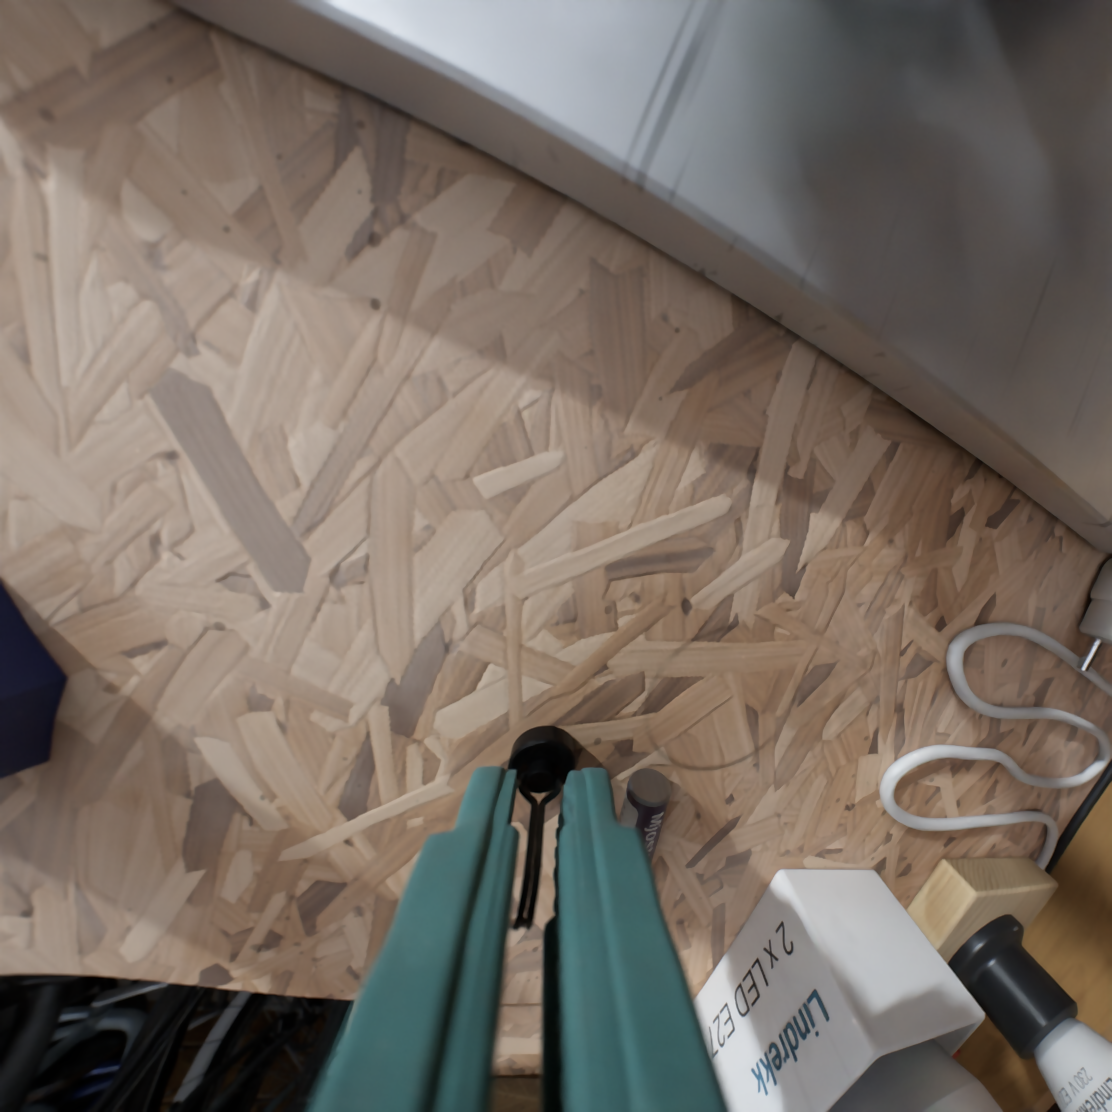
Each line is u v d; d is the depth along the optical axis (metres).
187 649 0.076
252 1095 0.772
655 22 0.057
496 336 0.079
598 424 0.088
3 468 0.059
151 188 0.057
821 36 0.063
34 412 0.059
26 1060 0.532
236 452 0.071
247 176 0.061
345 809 0.094
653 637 0.105
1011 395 0.096
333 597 0.082
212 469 0.070
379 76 0.056
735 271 0.078
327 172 0.064
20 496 0.061
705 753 0.120
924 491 0.119
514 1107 0.136
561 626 0.098
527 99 0.055
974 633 0.135
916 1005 0.104
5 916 0.076
